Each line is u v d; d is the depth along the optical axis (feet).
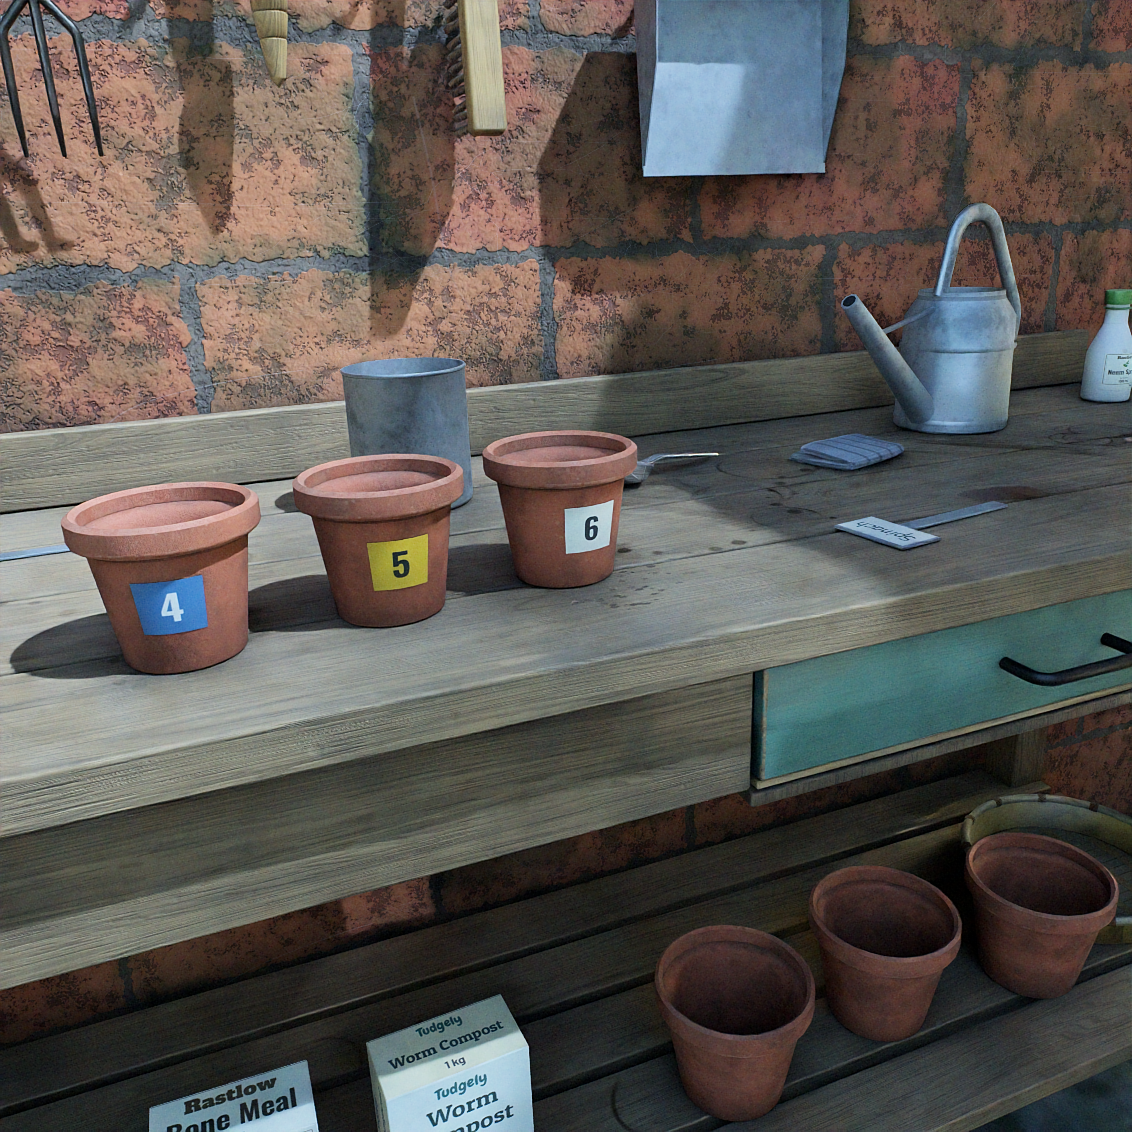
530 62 3.170
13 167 2.740
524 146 3.242
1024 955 3.368
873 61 3.619
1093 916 3.234
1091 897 3.478
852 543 2.364
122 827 1.672
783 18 3.316
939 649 2.253
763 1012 3.218
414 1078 2.540
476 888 4.075
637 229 3.474
